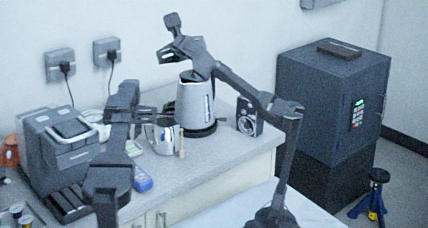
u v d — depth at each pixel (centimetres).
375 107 273.4
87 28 191.9
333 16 300.1
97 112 196.6
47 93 188.3
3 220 139.0
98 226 100.3
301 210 159.1
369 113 270.7
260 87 272.4
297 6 274.3
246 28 251.8
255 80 267.9
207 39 235.9
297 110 131.5
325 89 251.5
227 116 198.0
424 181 308.9
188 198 166.4
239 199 163.9
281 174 134.8
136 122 133.9
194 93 178.4
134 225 151.8
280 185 136.1
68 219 137.2
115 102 121.2
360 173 285.4
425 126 330.6
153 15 211.0
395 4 328.8
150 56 216.0
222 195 178.1
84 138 135.9
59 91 191.4
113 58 194.6
